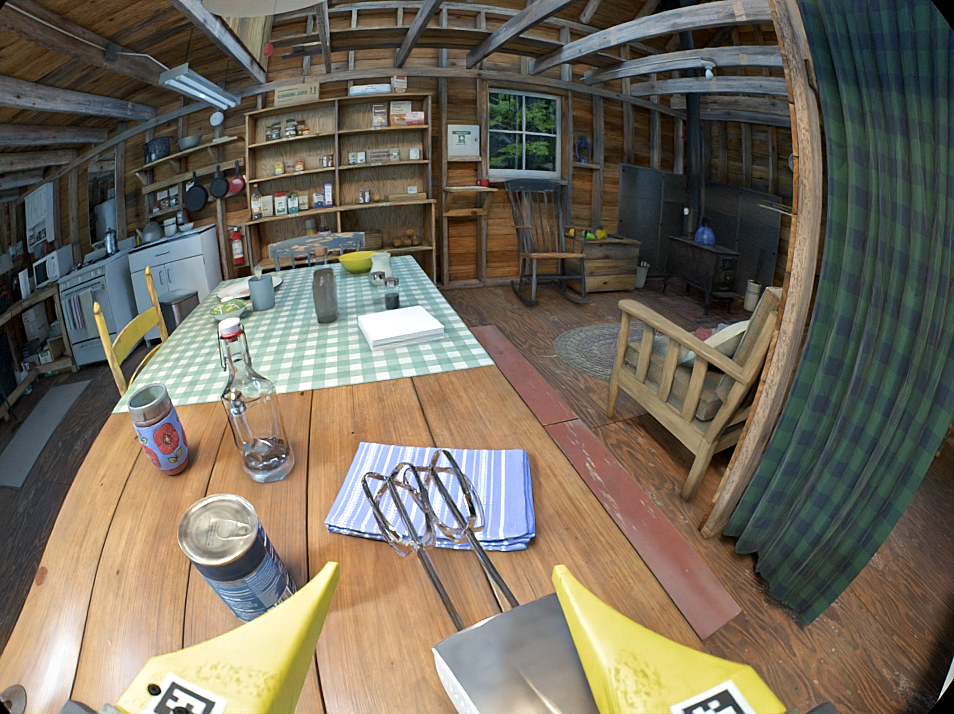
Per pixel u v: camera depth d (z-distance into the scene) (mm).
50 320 2400
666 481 1477
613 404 1870
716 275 3119
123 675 146
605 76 2866
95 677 118
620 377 1779
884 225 419
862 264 541
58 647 115
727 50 1509
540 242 4003
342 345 881
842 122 455
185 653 54
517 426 615
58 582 195
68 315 1970
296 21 2316
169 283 2557
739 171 3515
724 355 1197
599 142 3556
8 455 1027
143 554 319
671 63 2065
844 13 226
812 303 878
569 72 3128
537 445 572
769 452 896
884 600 500
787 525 793
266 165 2808
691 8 1138
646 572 357
